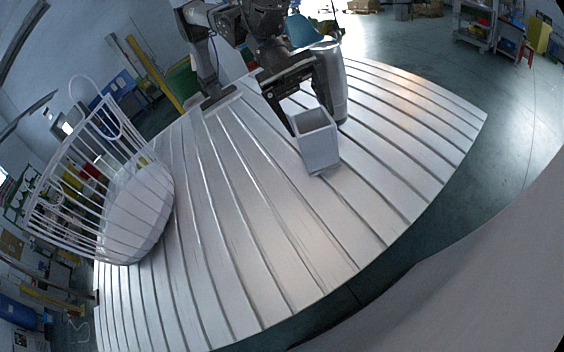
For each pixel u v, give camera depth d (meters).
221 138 0.567
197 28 0.390
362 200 0.305
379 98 0.446
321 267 0.264
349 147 0.382
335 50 0.265
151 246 0.367
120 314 0.295
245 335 0.228
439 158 0.287
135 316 0.286
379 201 0.292
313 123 0.346
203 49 0.488
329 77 0.301
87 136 3.443
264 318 0.239
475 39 1.430
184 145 0.634
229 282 0.293
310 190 0.353
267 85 0.274
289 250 0.298
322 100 0.306
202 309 0.272
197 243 0.364
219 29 0.278
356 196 0.313
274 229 0.330
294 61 0.250
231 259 0.324
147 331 0.259
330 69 0.289
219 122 0.637
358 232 0.276
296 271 0.272
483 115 0.286
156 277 0.340
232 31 0.259
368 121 0.408
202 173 0.497
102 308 0.316
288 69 0.252
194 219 0.410
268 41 0.256
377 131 0.382
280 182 0.388
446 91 0.378
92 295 0.342
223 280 0.298
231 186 0.445
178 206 0.452
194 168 0.524
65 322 0.998
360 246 0.262
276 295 0.258
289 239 0.318
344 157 0.371
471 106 0.316
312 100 0.530
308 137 0.289
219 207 0.403
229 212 0.386
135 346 0.234
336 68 0.288
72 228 1.838
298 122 0.339
